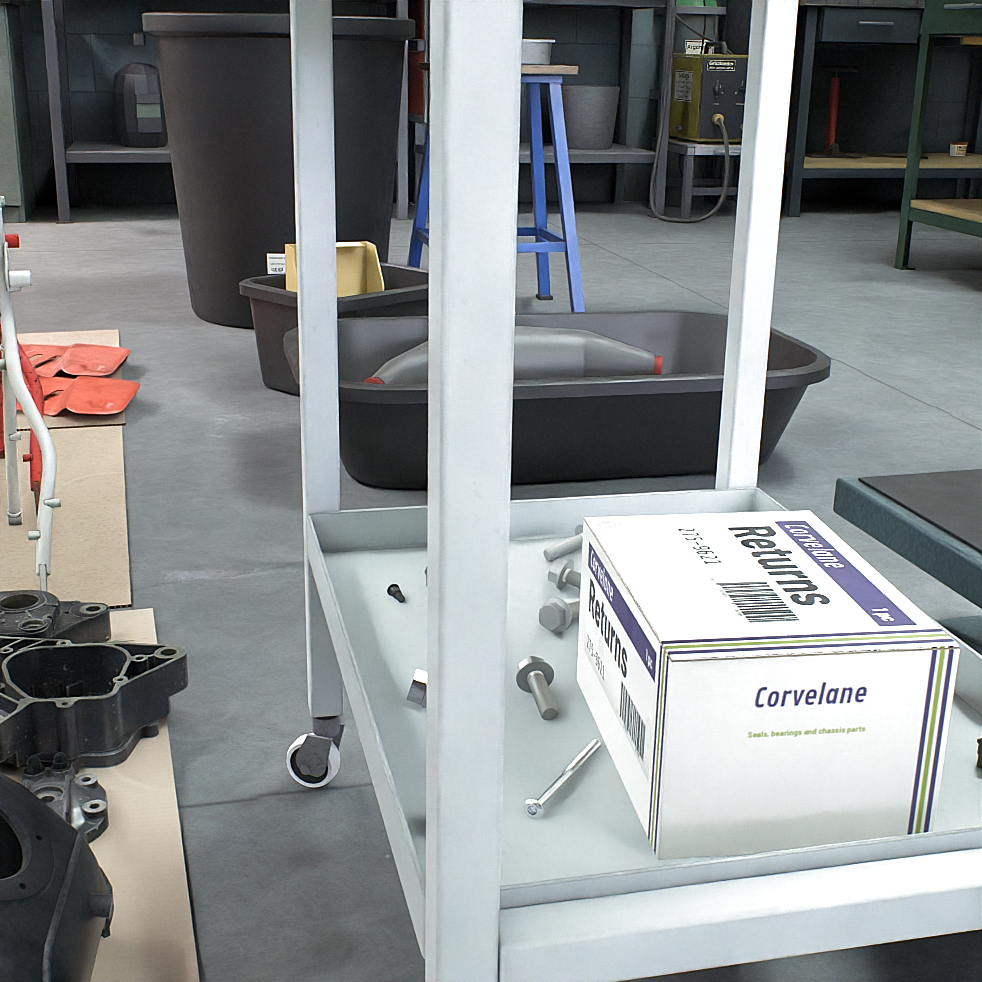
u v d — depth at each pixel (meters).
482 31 0.488
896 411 2.611
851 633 0.728
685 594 0.775
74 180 5.433
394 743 0.847
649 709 0.740
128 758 1.290
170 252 4.355
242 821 1.197
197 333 3.170
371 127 3.136
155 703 1.324
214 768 1.283
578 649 0.927
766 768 0.722
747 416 1.221
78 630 1.494
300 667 1.494
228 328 3.232
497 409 0.535
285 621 1.611
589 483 2.142
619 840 0.749
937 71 6.221
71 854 0.978
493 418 0.535
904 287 3.991
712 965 0.650
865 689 0.715
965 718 0.894
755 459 1.236
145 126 5.089
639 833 0.756
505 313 0.523
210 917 1.066
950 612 1.677
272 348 2.622
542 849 0.739
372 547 1.171
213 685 1.448
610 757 0.836
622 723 0.804
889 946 1.048
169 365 2.855
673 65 5.560
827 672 0.709
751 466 1.238
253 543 1.858
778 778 0.725
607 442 2.100
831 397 2.706
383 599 1.066
